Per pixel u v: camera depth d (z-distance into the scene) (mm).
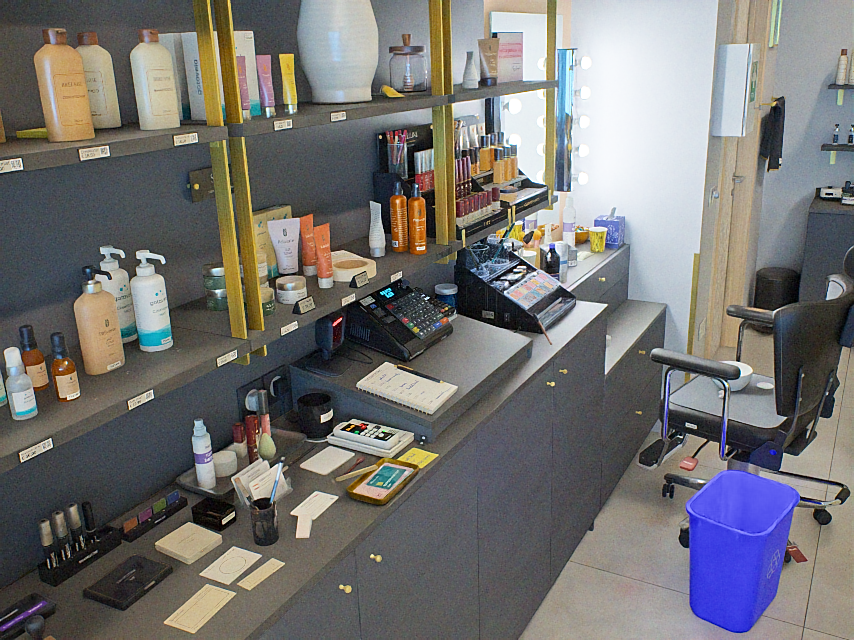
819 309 2504
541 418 2311
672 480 3212
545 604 2651
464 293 2592
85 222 1428
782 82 4837
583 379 2622
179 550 1442
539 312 2599
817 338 2534
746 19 4189
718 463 3493
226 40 1325
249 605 1313
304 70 1751
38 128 1262
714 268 3756
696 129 3310
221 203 1373
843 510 3116
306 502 1605
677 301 3560
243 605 1313
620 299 3555
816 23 4662
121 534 1500
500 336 2289
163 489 1703
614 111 3452
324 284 1730
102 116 1337
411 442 1838
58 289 1398
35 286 1358
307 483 1679
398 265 1895
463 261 2618
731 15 3406
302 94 1906
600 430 2882
